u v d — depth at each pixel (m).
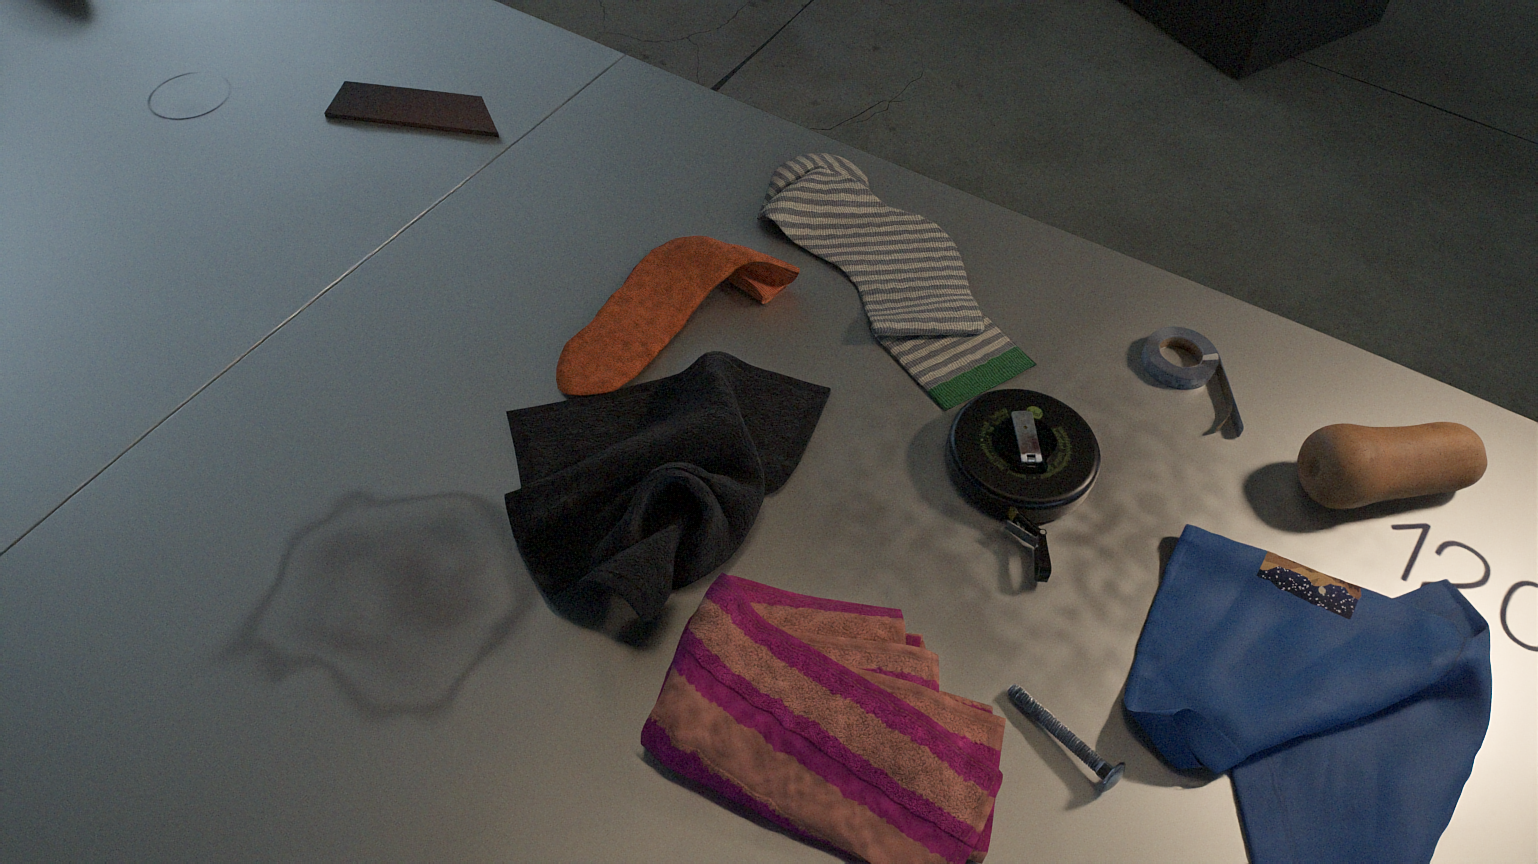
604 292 0.874
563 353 0.822
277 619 0.685
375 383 0.806
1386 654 0.670
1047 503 0.731
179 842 0.598
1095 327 0.868
